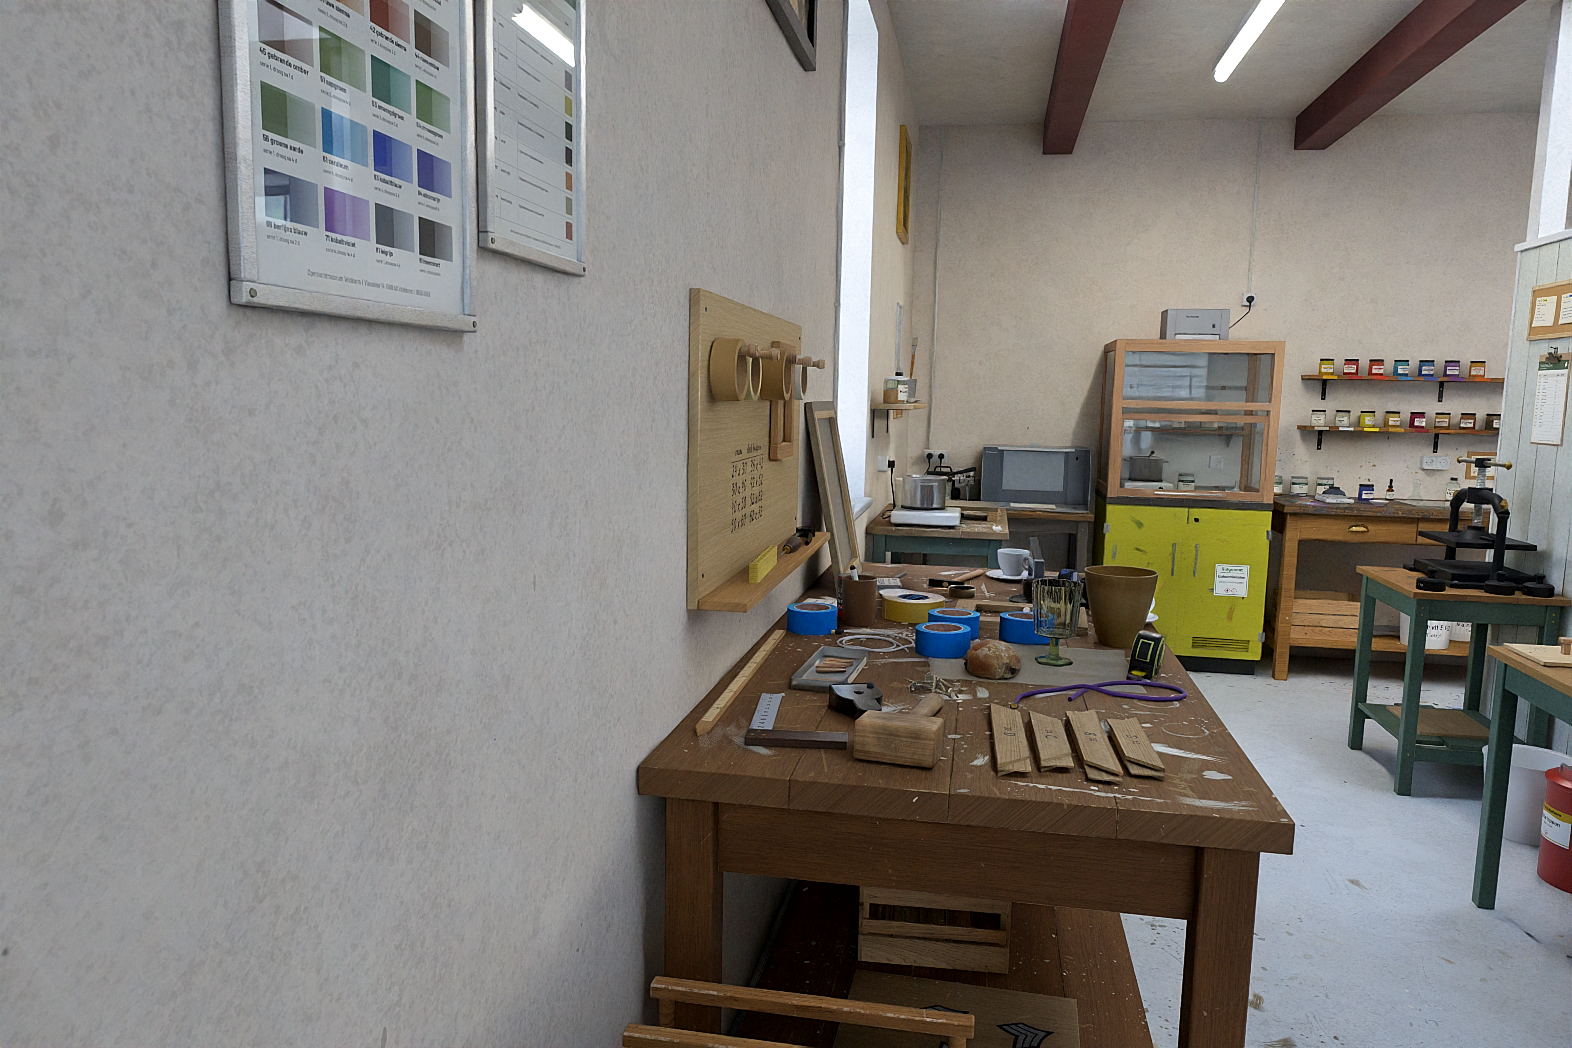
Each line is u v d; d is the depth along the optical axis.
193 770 0.643
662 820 1.626
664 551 1.574
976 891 1.473
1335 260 5.725
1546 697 2.712
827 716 1.722
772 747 1.566
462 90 0.911
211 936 0.665
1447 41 3.947
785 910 2.674
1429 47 4.018
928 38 4.554
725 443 1.832
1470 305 5.633
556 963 1.229
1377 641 5.480
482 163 0.954
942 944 2.288
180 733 0.631
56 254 0.533
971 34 4.492
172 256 0.608
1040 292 6.021
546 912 1.193
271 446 0.700
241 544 0.676
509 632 1.067
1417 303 5.678
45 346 0.529
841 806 1.431
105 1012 0.585
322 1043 0.785
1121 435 5.481
